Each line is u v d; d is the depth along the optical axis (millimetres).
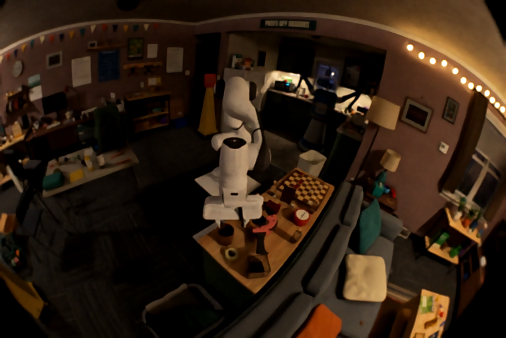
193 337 576
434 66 931
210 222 1743
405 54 1163
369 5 941
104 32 2018
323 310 502
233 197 470
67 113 1882
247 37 3271
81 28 1612
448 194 973
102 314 509
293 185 1086
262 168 576
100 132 1241
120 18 2059
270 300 529
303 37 3560
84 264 842
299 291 566
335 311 621
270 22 2179
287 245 696
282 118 4544
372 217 1077
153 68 3162
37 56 1092
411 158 1404
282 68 4363
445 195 1030
